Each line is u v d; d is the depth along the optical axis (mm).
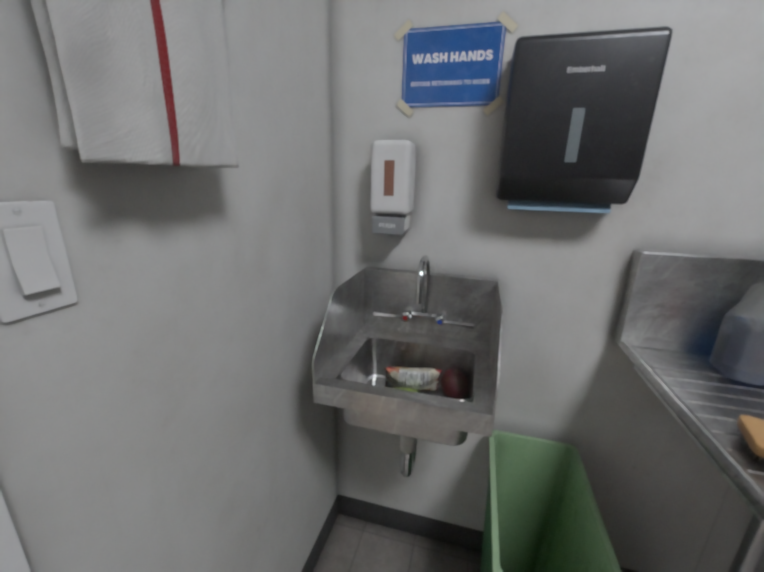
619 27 791
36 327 370
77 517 431
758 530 825
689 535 1080
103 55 344
